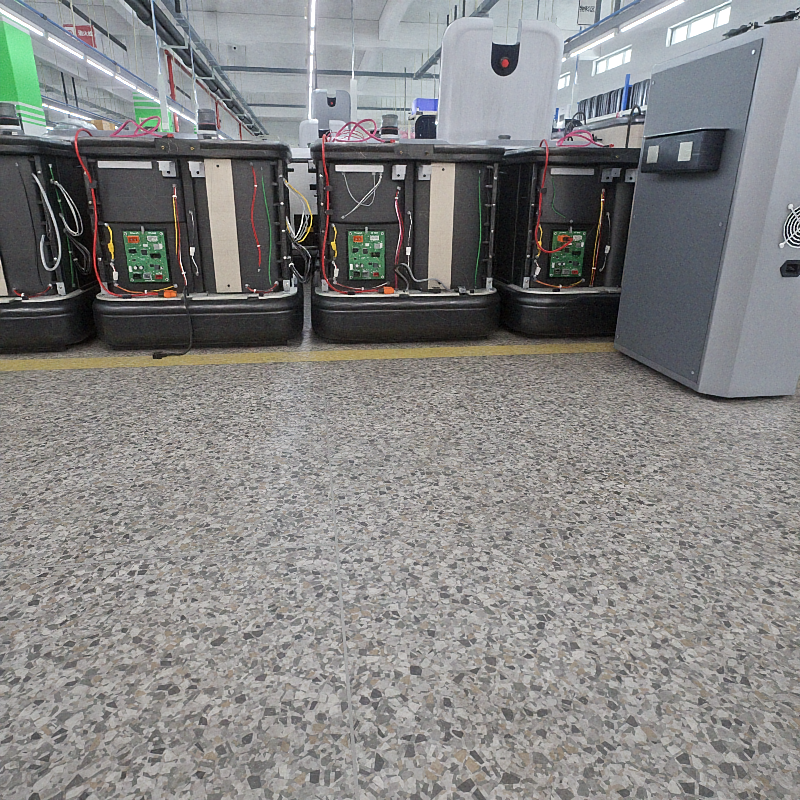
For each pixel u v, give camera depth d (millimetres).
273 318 1573
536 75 2568
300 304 1636
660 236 1371
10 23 7120
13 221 1461
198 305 1533
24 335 1492
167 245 1544
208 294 1583
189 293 1594
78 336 1567
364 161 1535
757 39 1059
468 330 1662
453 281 1673
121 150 1402
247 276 1586
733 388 1225
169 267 1564
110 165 1440
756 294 1159
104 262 1537
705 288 1222
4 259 1484
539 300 1674
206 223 1535
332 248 1615
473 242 1650
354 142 1471
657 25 13366
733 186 1130
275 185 1538
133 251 1524
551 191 1636
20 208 1457
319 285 1747
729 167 1139
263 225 1556
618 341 1579
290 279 1714
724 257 1166
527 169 1652
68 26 9102
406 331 1638
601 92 15988
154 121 14733
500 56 2517
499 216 1906
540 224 1675
